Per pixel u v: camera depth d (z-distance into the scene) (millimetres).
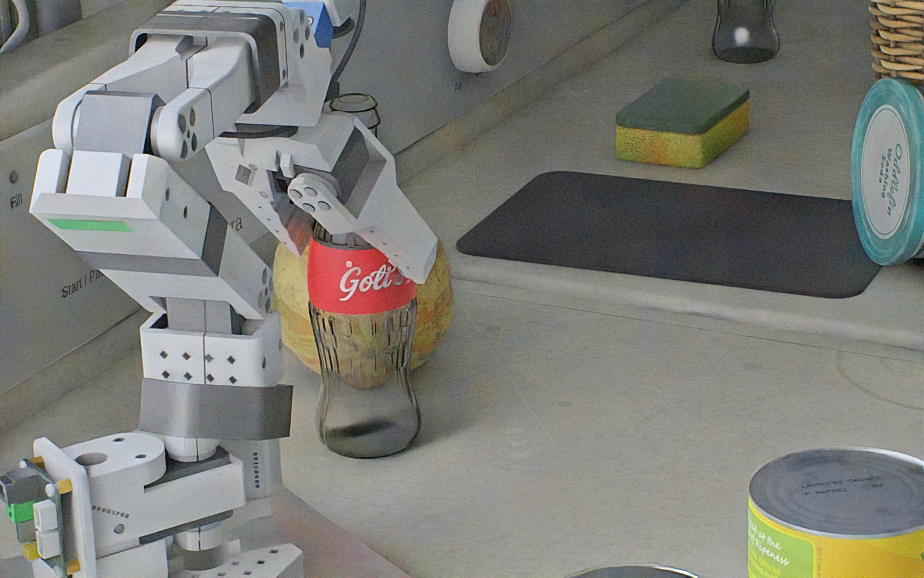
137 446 1039
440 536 1140
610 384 1293
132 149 947
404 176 1683
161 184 936
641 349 1335
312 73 1094
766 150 1717
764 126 1766
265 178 1141
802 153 1708
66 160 948
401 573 1086
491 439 1236
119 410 1345
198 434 1042
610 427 1244
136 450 1036
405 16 1647
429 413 1267
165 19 1039
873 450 971
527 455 1217
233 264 1014
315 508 1171
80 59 1365
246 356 1048
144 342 1060
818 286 1470
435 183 1677
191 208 965
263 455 1079
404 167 1682
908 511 921
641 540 1129
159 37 1037
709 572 1098
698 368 1309
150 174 934
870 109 1507
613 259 1524
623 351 1333
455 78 1724
